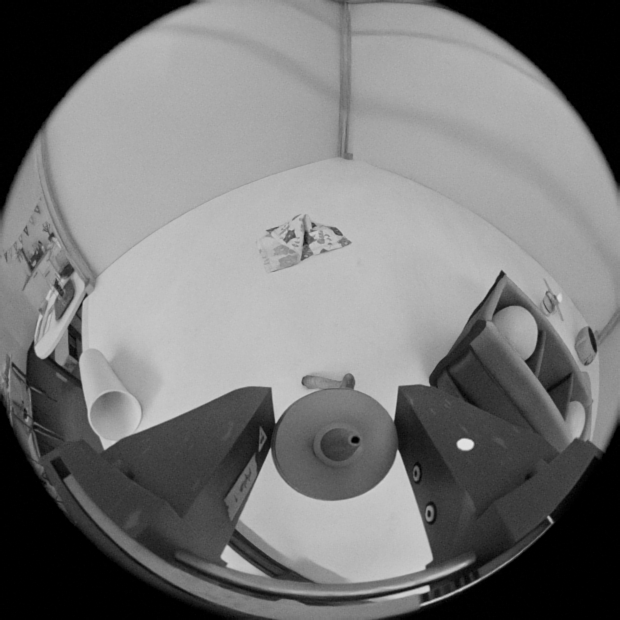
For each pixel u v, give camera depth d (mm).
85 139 133
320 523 143
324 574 88
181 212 504
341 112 610
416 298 324
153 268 377
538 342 142
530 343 131
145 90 170
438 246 409
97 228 316
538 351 132
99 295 336
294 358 268
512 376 125
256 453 63
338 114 621
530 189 320
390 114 517
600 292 174
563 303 316
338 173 645
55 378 855
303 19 176
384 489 167
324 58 376
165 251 409
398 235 424
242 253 389
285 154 622
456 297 325
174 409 218
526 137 216
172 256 396
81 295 561
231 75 294
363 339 283
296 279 347
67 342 979
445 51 164
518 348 138
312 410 74
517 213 408
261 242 397
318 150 699
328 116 604
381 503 155
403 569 77
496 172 391
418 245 407
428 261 378
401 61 305
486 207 494
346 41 307
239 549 101
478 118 308
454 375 189
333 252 386
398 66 331
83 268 310
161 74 161
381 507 152
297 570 93
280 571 83
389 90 439
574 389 95
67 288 584
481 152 388
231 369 257
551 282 366
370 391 241
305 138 623
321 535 132
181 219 493
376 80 431
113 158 246
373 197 532
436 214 499
